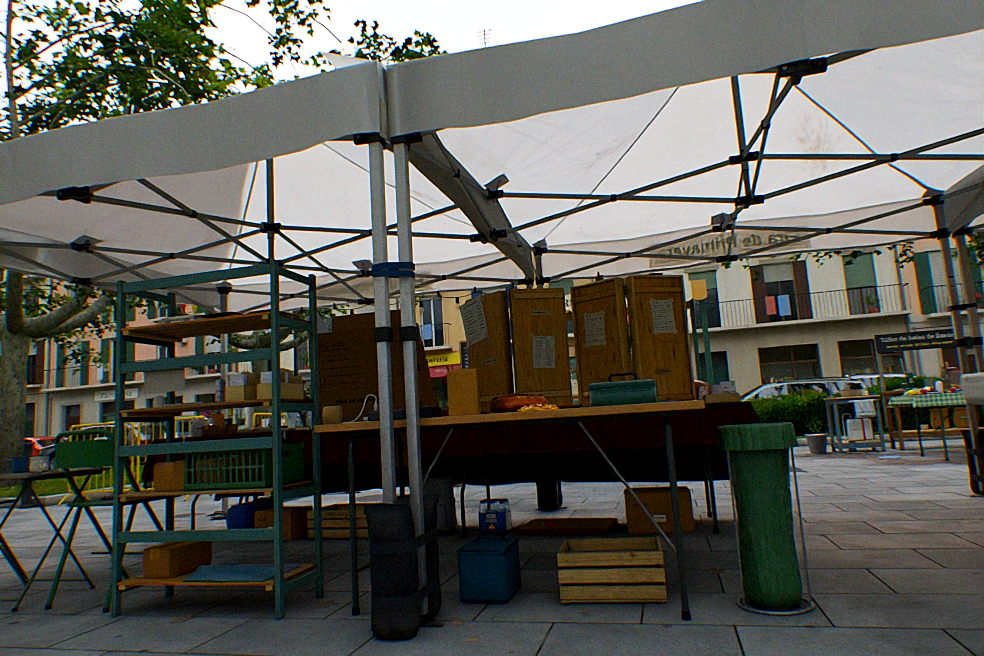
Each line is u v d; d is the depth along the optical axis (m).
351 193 5.056
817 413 11.534
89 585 3.393
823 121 4.281
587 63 2.409
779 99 2.579
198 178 4.667
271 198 4.442
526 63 2.475
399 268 2.534
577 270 5.411
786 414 11.681
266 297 6.165
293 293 6.083
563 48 2.447
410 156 2.844
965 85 3.422
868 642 1.922
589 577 2.502
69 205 4.267
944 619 2.079
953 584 2.455
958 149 4.062
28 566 4.068
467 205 3.647
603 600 2.481
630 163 4.652
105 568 3.841
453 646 2.112
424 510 2.471
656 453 4.605
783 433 2.301
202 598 2.963
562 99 2.405
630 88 2.354
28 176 3.012
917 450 8.645
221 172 4.751
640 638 2.078
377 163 2.556
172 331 2.988
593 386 2.468
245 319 2.800
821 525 3.795
